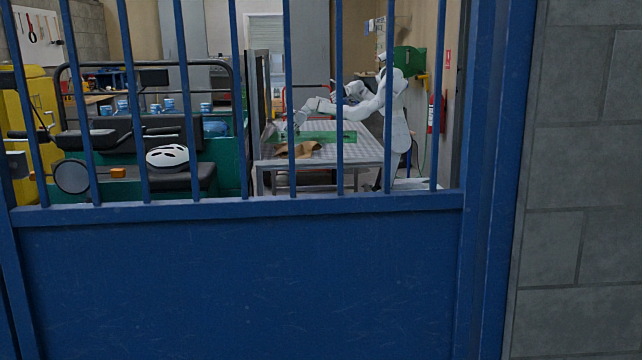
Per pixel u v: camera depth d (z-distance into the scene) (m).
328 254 1.136
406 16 5.594
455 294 1.189
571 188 1.078
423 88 5.000
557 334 1.186
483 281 1.179
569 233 1.110
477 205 1.109
